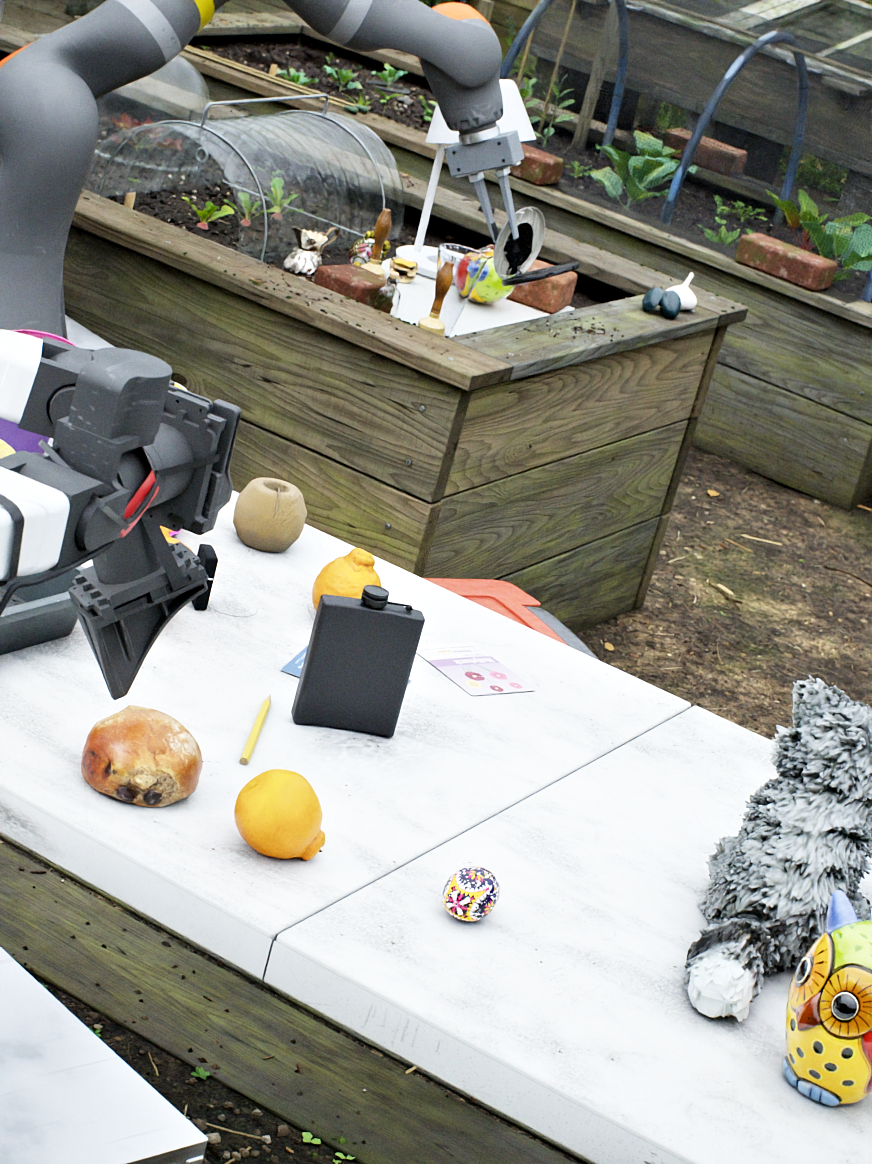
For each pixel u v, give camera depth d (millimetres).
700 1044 1969
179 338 4174
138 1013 3191
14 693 2233
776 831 2113
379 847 2141
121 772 2080
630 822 2308
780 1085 1941
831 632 5105
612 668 2636
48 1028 1889
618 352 4323
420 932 2024
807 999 1903
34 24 8787
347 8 3997
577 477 4458
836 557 5560
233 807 2140
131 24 3885
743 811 2391
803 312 5844
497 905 2098
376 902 2051
